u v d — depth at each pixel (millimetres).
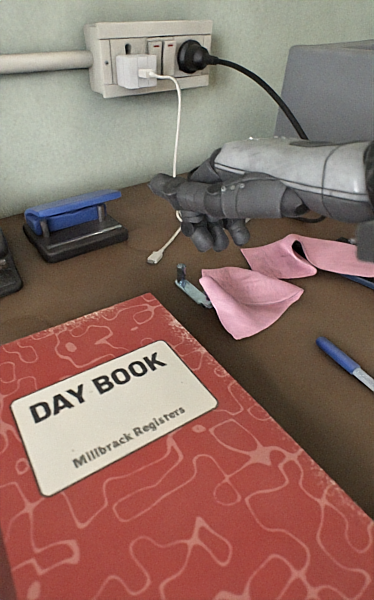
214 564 194
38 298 408
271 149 256
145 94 581
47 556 196
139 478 229
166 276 441
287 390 312
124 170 636
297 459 239
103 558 196
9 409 267
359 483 251
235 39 615
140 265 459
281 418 291
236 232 368
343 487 249
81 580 188
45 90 498
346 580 189
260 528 207
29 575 190
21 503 217
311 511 214
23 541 202
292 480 228
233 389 282
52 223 485
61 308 395
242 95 687
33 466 234
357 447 272
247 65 657
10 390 280
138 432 254
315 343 355
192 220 342
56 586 186
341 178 222
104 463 236
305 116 581
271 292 402
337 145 233
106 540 202
